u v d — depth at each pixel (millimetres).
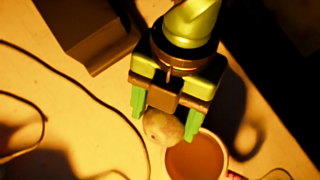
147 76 475
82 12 602
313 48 808
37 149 703
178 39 419
